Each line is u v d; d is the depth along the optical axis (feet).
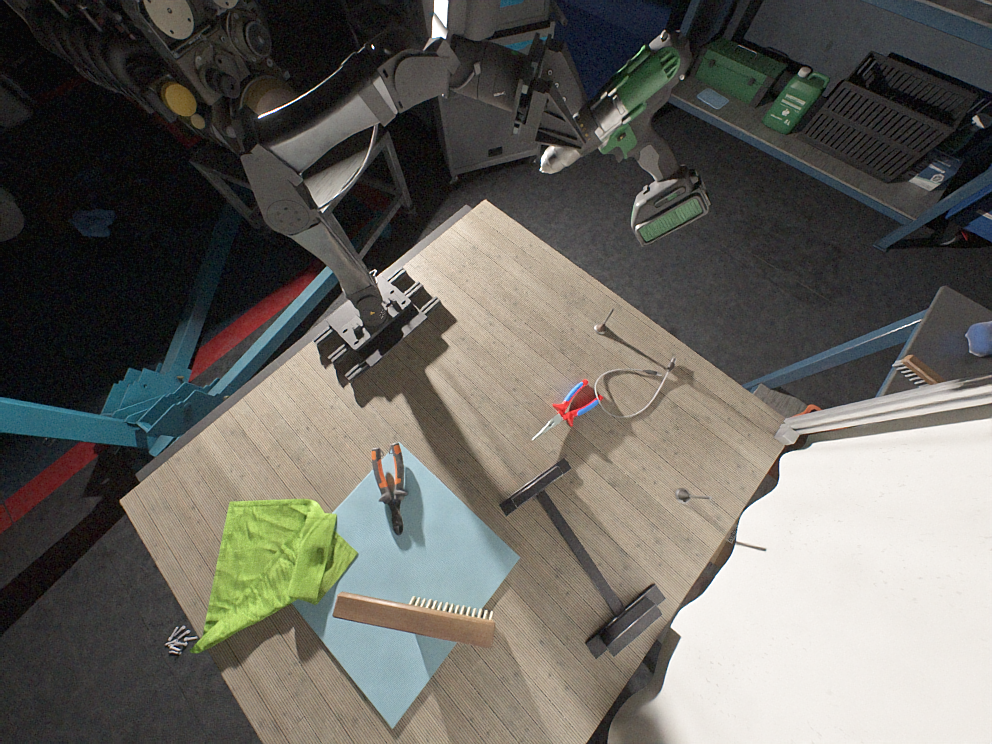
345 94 1.268
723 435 2.454
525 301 2.876
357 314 2.533
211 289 6.034
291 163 1.379
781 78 6.987
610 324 2.782
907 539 1.336
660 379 2.611
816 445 2.300
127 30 3.164
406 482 2.388
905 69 5.692
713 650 1.689
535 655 2.037
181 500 2.393
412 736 1.921
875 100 5.471
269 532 2.304
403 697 1.974
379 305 2.427
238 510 2.358
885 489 1.640
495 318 2.828
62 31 3.262
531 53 1.335
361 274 2.132
